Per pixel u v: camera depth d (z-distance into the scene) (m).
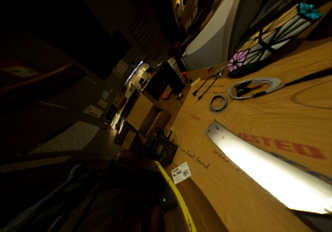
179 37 2.113
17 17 1.315
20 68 1.235
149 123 0.538
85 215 0.421
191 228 0.167
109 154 2.063
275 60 0.218
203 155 0.217
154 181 0.803
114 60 1.675
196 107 0.337
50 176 0.434
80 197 0.199
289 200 0.126
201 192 0.173
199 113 0.310
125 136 1.743
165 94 0.589
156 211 0.971
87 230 0.445
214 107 0.266
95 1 1.524
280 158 0.142
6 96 1.270
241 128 0.177
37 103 1.366
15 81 1.357
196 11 1.606
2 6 1.258
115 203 0.476
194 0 1.564
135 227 0.932
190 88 0.434
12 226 0.181
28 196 0.403
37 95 1.391
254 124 0.169
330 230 0.115
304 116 0.155
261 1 1.328
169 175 0.264
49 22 1.365
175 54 2.340
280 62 0.210
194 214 0.169
